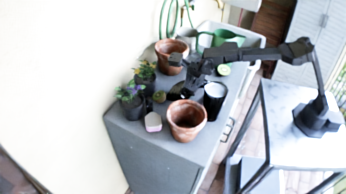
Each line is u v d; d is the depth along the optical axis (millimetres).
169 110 658
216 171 1523
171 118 678
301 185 1368
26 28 363
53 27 437
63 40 485
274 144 695
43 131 512
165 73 926
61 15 445
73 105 609
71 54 531
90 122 722
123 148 853
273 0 2033
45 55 446
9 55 344
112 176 1039
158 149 688
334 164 602
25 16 347
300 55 540
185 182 779
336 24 1452
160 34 895
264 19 2134
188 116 715
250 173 1247
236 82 919
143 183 1061
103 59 674
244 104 2057
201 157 645
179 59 694
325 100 640
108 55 691
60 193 649
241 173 1252
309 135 707
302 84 2062
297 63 547
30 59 405
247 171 1259
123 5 656
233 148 1371
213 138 700
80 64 580
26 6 338
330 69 1752
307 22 1632
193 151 661
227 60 634
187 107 695
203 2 1394
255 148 1674
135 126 727
